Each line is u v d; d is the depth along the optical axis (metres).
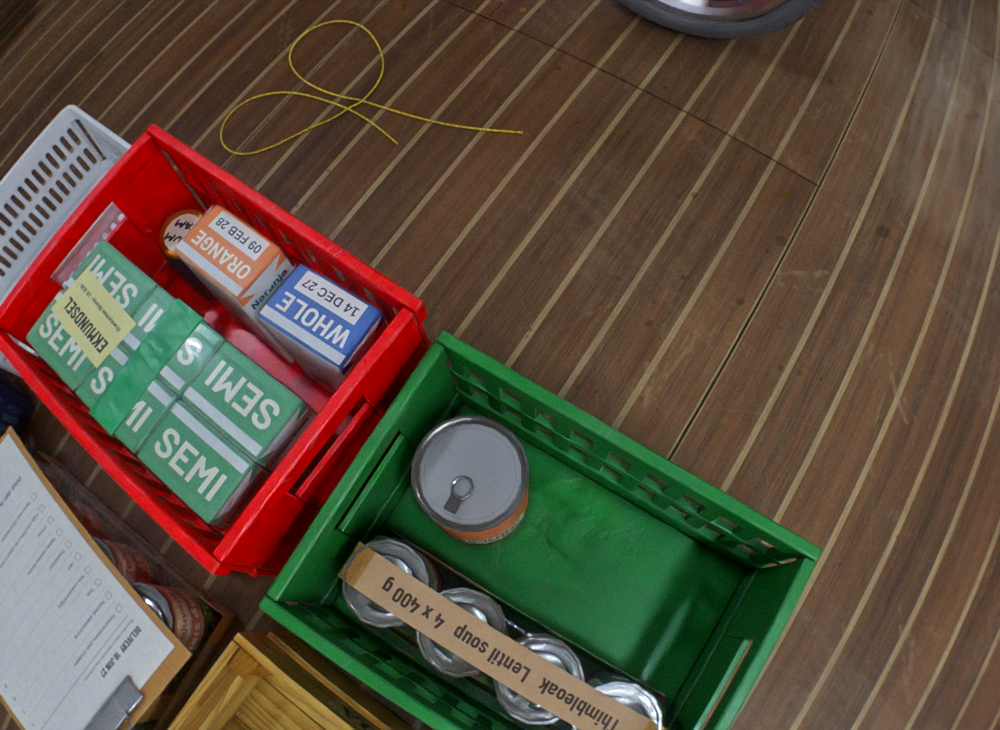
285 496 0.558
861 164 0.837
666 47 0.902
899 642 0.653
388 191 0.838
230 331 0.778
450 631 0.564
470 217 0.823
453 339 0.592
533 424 0.667
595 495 0.709
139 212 0.694
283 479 0.530
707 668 0.616
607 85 0.881
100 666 0.560
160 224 0.734
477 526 0.591
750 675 0.499
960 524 0.688
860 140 0.849
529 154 0.849
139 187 0.673
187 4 0.973
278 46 0.926
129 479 0.531
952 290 0.778
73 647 0.565
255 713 0.643
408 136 0.863
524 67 0.894
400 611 0.570
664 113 0.865
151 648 0.566
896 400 0.737
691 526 0.665
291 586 0.542
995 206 0.817
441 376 0.637
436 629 0.565
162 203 0.718
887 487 0.707
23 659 0.559
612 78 0.885
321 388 0.754
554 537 0.697
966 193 0.823
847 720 0.631
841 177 0.831
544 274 0.796
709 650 0.636
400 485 0.690
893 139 0.850
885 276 0.785
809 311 0.774
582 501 0.708
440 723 0.496
